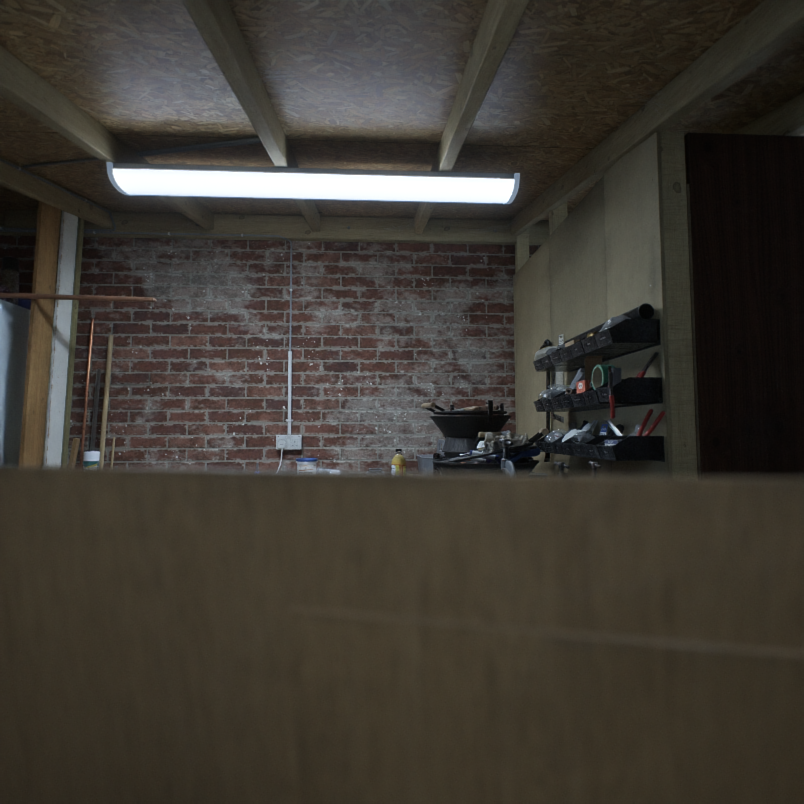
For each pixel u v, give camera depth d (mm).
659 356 1538
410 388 3074
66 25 1212
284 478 210
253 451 2997
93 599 243
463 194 1994
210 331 3025
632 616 183
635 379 1516
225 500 218
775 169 1571
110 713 250
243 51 1252
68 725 258
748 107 1610
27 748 267
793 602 170
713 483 171
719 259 1541
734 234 1549
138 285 3020
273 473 211
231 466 2983
